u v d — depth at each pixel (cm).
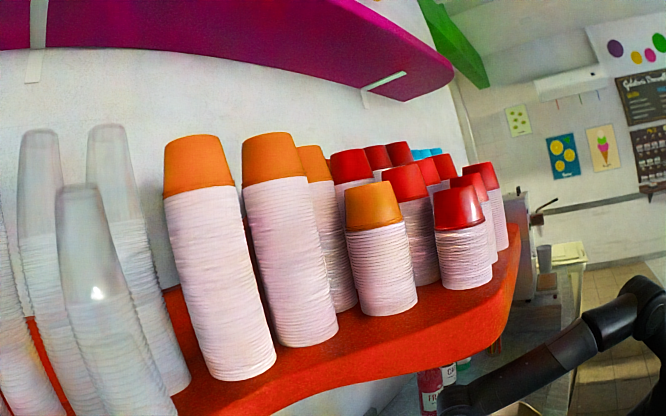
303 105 73.1
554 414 48.1
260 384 29.8
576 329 34.4
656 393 31.5
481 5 230.7
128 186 39.9
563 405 49.4
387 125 103.9
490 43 320.6
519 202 95.0
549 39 291.1
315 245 41.5
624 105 237.0
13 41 21.2
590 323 33.2
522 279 96.2
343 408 66.0
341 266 51.7
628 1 163.4
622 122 245.6
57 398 20.8
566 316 91.6
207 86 53.2
